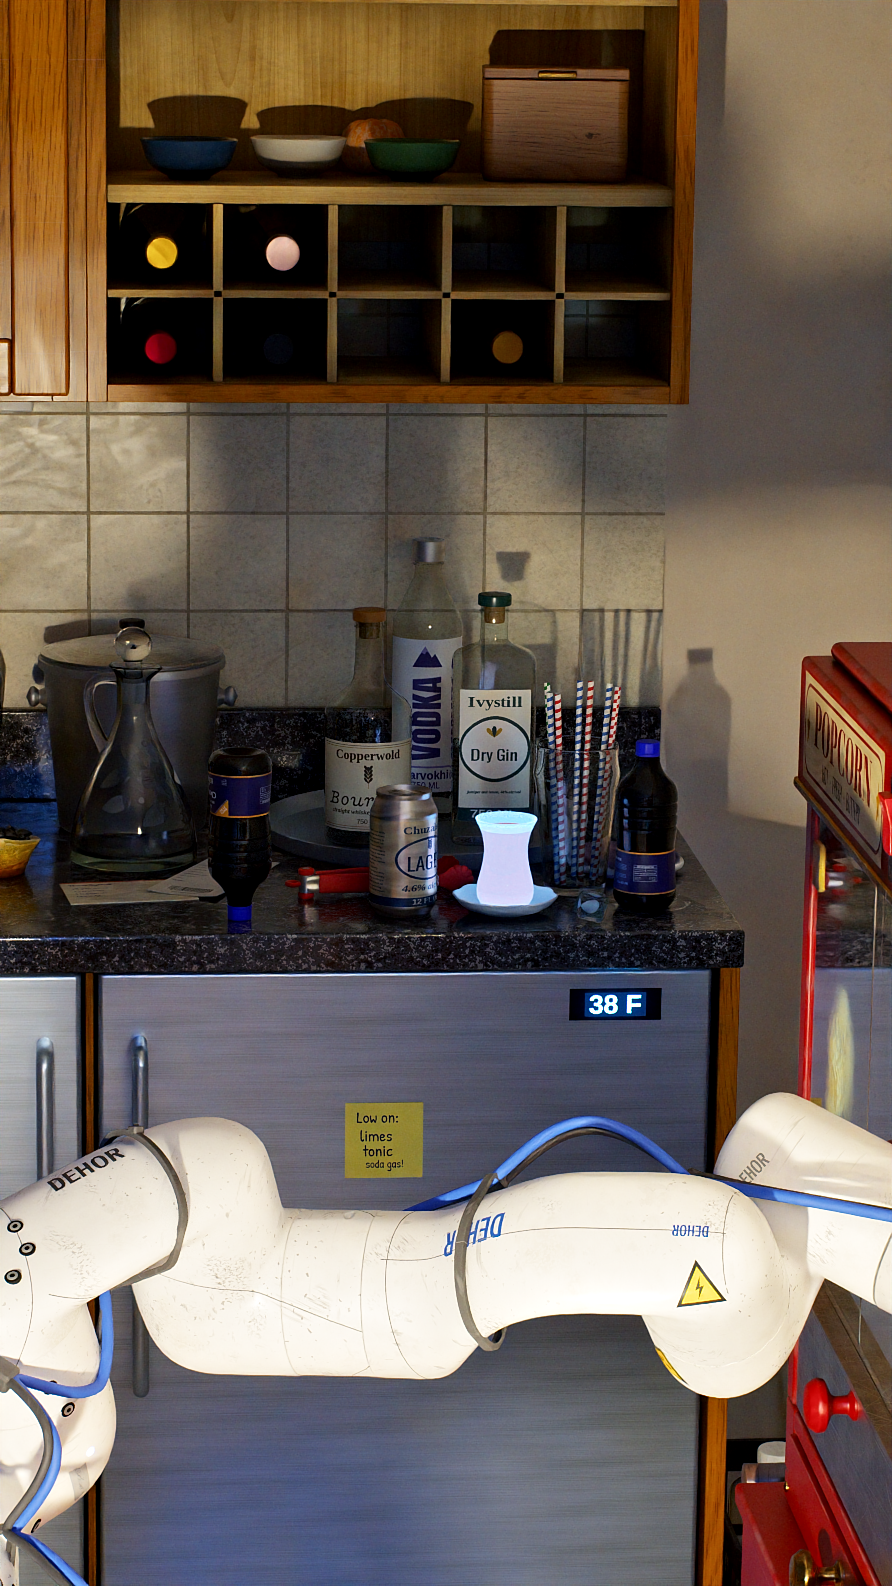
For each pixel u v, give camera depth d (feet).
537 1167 12.878
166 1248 6.461
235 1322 6.633
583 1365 13.033
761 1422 15.246
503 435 14.339
